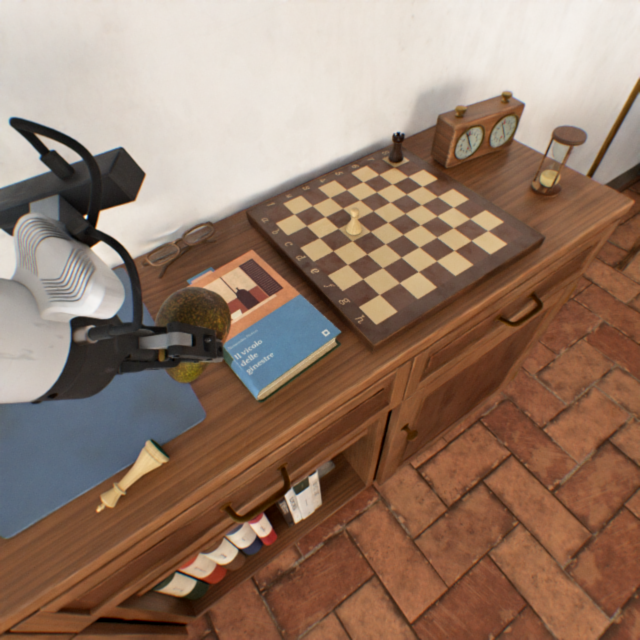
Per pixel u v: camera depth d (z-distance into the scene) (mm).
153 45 532
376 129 852
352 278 634
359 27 682
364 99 784
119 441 510
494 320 733
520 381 1422
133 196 290
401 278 630
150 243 719
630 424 1315
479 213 714
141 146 605
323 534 1162
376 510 1194
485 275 629
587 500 1186
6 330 221
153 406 537
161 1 507
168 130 612
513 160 843
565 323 1560
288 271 679
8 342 222
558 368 1447
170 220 713
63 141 264
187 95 596
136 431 517
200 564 850
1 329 219
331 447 655
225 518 591
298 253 672
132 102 561
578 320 1566
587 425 1319
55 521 462
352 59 713
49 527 458
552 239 699
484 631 1018
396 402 701
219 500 542
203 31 555
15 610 414
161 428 518
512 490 1211
